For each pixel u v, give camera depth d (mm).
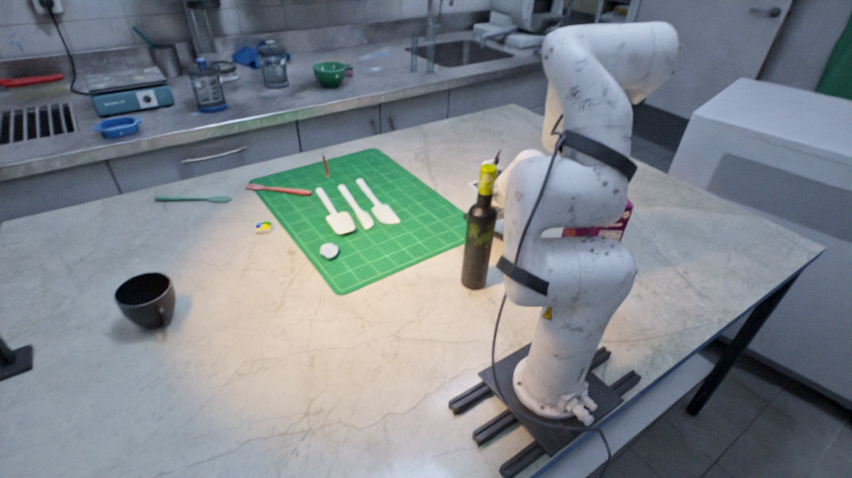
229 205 1246
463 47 2396
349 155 1509
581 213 565
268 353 849
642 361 865
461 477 678
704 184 1608
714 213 1304
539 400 743
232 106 1516
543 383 717
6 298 937
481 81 1944
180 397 768
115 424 725
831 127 1475
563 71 567
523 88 2156
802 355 1619
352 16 2126
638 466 1493
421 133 1679
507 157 1545
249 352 849
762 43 2807
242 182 1347
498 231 1193
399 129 1852
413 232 1171
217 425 730
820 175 1369
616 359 867
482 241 922
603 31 588
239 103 1540
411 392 792
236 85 1683
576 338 636
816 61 2796
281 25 1965
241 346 859
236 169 1409
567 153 585
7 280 979
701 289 1038
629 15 3498
